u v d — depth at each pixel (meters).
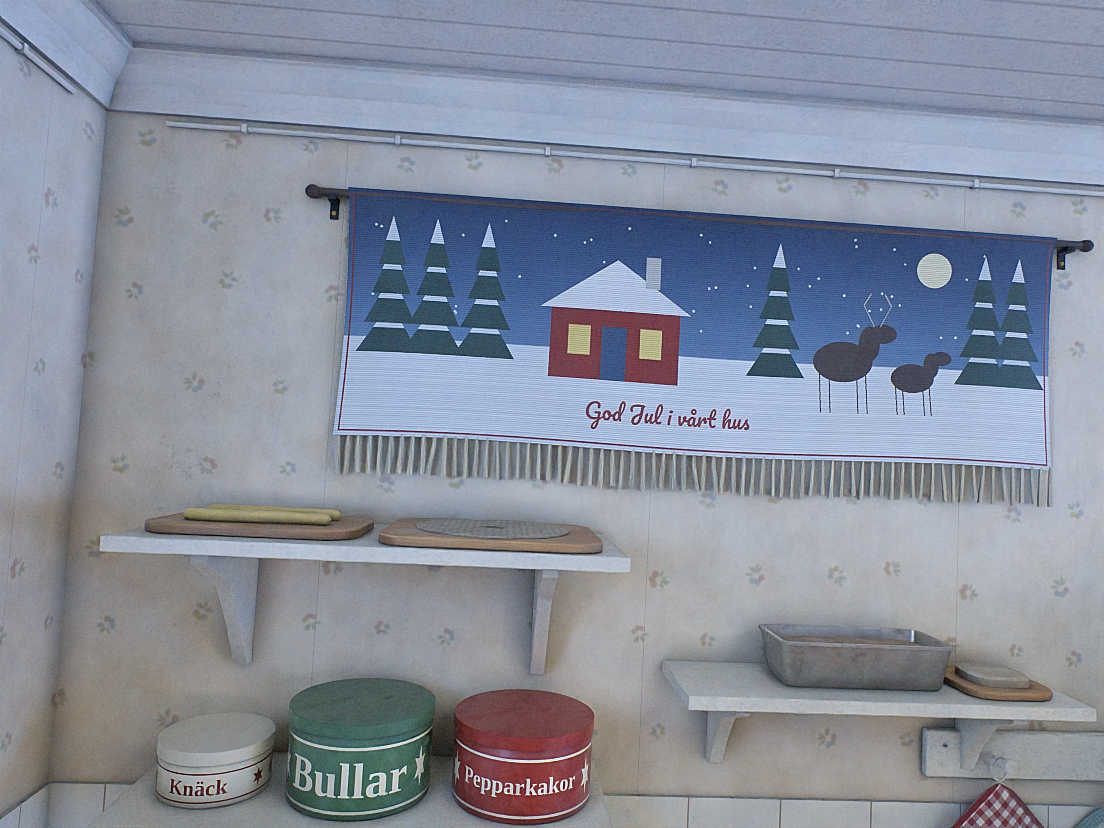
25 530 1.069
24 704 1.089
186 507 1.192
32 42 1.011
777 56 1.108
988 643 1.264
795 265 1.263
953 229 1.300
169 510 1.190
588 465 1.237
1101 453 1.295
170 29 1.119
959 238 1.277
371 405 1.199
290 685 1.188
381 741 0.982
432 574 1.211
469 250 1.228
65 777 1.159
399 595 1.206
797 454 1.250
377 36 1.109
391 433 1.198
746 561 1.245
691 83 1.201
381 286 1.212
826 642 1.144
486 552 0.951
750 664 1.224
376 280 1.212
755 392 1.248
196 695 1.178
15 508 1.045
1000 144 1.278
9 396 1.019
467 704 1.101
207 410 1.202
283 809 0.992
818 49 1.083
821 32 1.040
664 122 1.248
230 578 1.070
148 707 1.172
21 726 1.084
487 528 1.057
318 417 1.213
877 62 1.110
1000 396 1.267
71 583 1.175
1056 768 1.240
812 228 1.262
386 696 1.089
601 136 1.254
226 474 1.199
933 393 1.264
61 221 1.114
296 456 1.207
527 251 1.235
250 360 1.211
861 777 1.238
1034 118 1.247
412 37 1.107
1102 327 1.308
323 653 1.194
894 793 1.241
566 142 1.253
